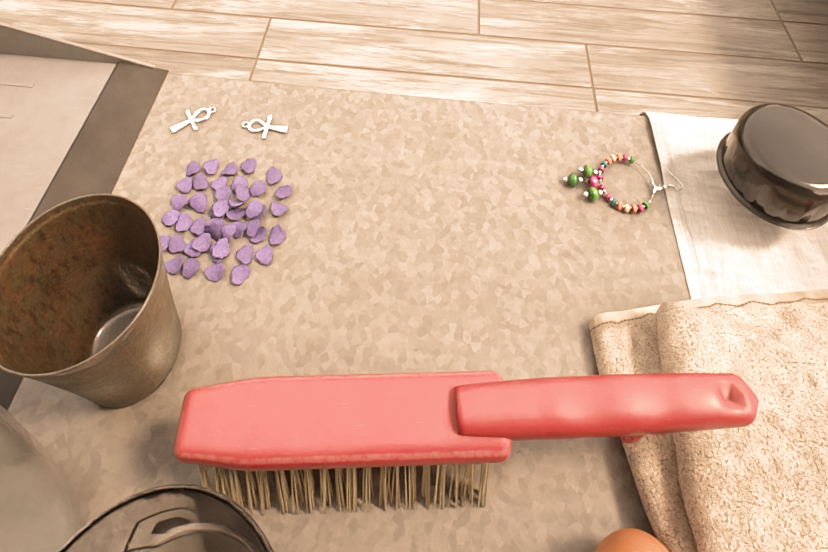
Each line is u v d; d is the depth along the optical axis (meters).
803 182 0.368
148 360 0.311
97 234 0.331
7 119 0.467
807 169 0.374
